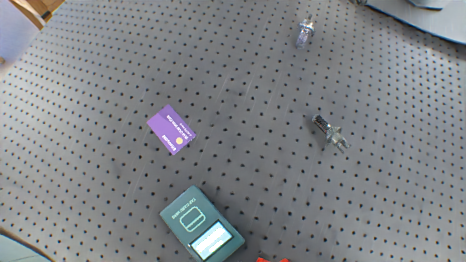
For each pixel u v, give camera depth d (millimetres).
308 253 399
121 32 568
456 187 423
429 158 447
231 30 556
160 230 417
